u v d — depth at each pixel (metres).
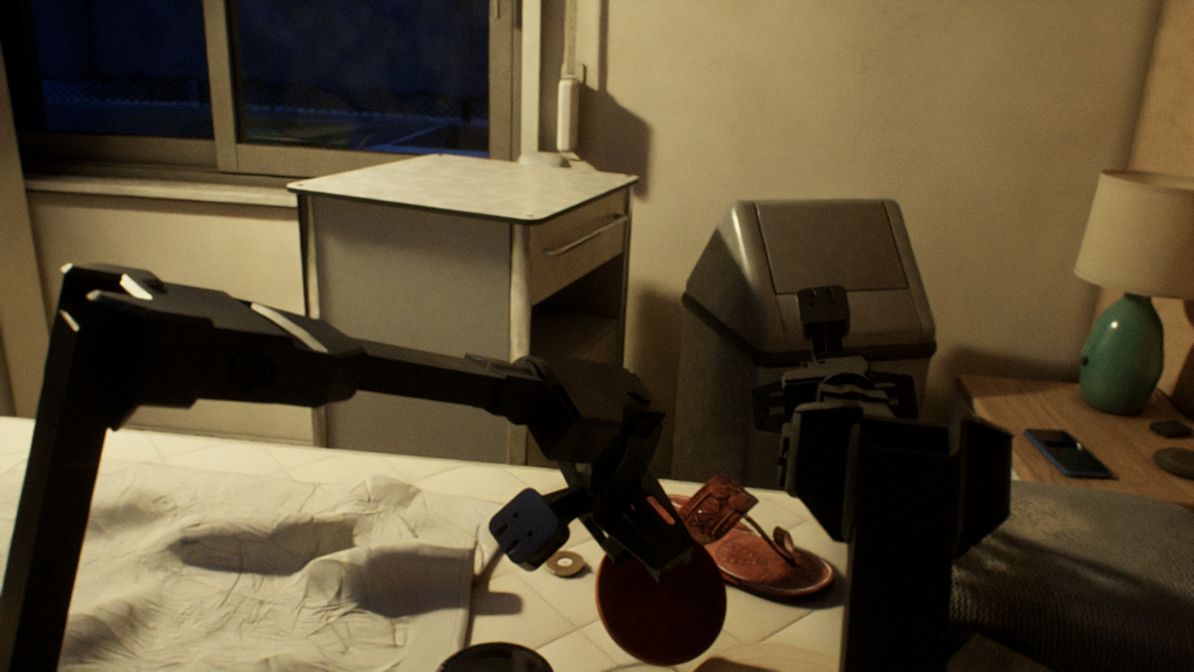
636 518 0.698
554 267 1.355
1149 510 0.948
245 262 2.154
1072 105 1.826
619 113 1.937
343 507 1.032
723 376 1.628
